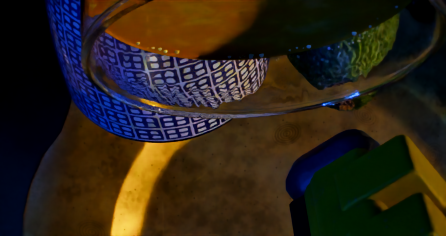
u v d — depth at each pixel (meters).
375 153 0.121
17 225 0.538
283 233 0.528
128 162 0.509
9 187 0.544
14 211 0.540
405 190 0.117
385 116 0.544
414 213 0.110
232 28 0.254
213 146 0.527
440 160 0.545
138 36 0.253
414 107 0.541
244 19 0.249
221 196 0.524
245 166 0.528
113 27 0.246
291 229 0.528
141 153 0.512
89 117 0.379
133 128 0.367
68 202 0.499
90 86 0.355
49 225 0.496
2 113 0.558
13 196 0.543
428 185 0.117
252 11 0.245
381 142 0.542
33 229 0.493
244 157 0.529
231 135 0.529
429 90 0.539
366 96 0.446
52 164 0.499
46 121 0.560
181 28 0.251
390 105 0.542
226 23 0.251
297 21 0.253
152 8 0.238
